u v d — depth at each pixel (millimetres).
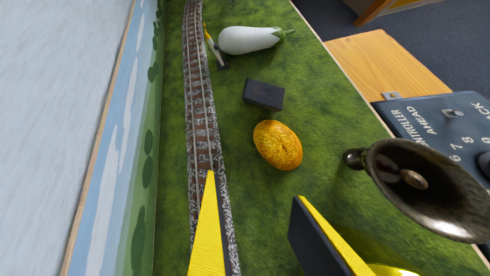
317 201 189
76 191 183
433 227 99
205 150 271
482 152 168
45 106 177
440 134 188
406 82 256
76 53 230
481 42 696
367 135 199
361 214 171
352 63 302
